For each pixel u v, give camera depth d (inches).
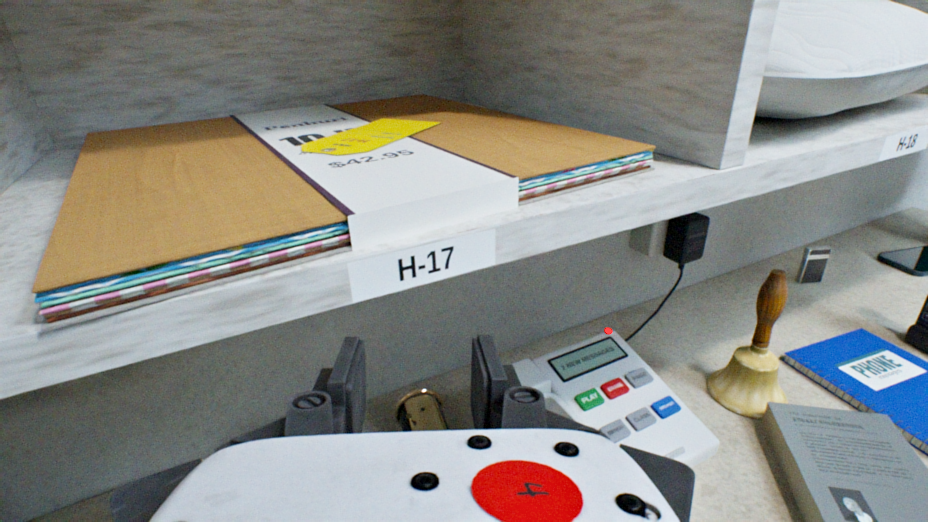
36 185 10.34
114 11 13.24
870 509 15.73
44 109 13.34
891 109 15.00
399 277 7.21
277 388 20.45
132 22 13.50
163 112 14.61
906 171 39.43
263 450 4.16
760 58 9.17
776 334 26.22
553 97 14.04
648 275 29.09
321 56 16.02
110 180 8.69
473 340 7.26
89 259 5.75
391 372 22.91
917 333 24.55
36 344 5.40
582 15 12.29
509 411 5.40
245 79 15.27
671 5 10.00
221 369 19.00
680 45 10.02
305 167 9.01
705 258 31.12
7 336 5.27
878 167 37.05
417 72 17.67
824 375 22.52
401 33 16.90
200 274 5.99
